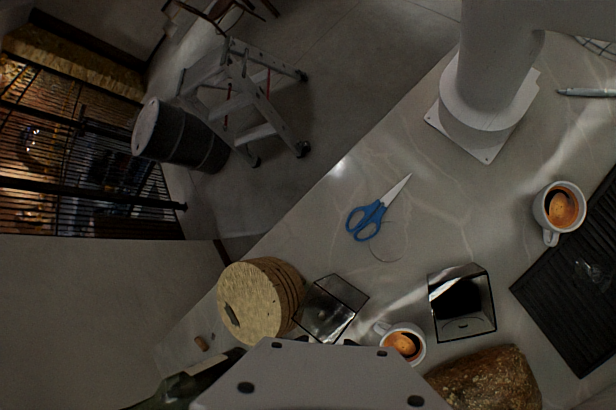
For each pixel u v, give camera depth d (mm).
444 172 309
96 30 2721
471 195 285
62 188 1147
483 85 177
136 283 1033
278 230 446
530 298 214
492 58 138
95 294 805
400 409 51
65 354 531
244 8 1760
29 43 1669
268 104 1189
